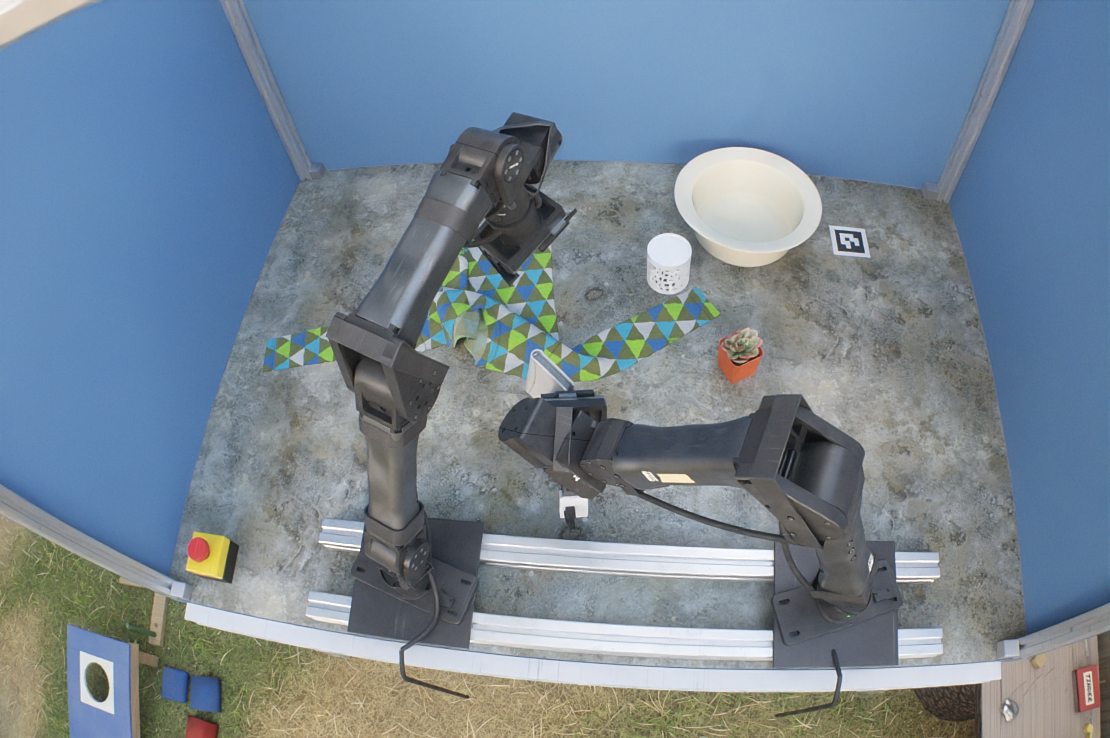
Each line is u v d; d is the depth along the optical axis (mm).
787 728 1604
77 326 750
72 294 731
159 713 1595
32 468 668
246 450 1102
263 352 1190
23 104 548
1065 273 876
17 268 609
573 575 1007
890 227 1292
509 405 1130
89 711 1455
